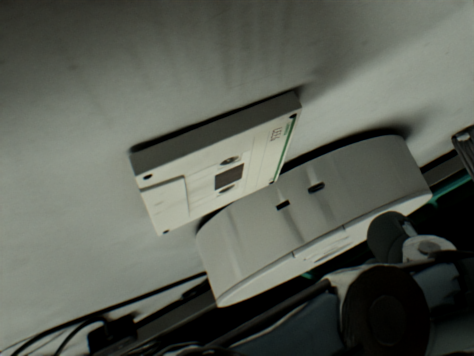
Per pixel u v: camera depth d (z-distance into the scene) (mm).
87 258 279
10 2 104
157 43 140
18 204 184
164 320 558
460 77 318
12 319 315
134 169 183
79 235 242
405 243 158
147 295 447
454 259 112
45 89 134
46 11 111
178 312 558
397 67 248
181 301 594
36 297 298
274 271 293
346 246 381
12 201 180
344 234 298
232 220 296
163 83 159
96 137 169
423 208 607
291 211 286
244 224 292
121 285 375
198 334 641
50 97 138
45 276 272
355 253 604
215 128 196
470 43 269
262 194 293
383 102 287
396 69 250
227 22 147
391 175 311
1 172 160
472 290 106
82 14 117
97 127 164
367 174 302
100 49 131
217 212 324
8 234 203
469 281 108
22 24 111
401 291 100
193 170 205
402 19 202
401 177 315
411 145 433
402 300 99
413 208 366
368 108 284
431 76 287
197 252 401
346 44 198
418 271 112
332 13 171
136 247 306
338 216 285
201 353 81
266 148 227
